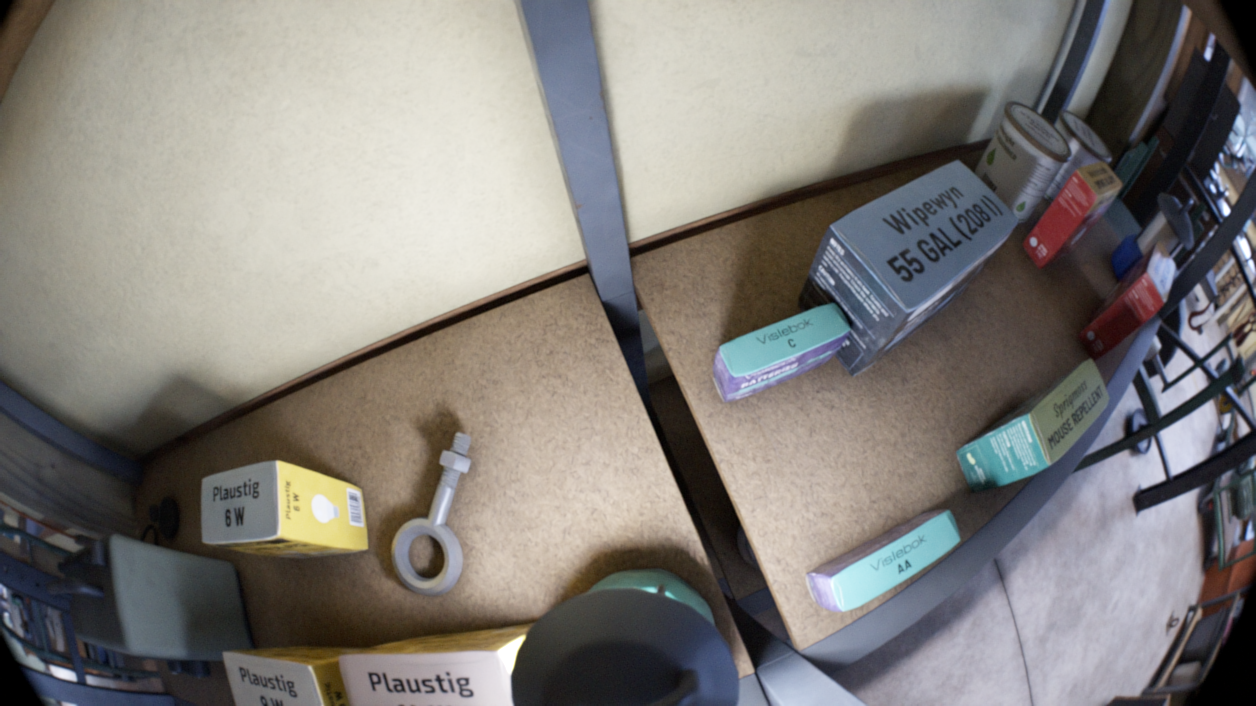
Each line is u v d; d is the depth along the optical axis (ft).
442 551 1.059
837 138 1.368
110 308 0.700
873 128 1.370
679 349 1.283
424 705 0.550
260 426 1.316
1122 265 1.076
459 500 1.130
